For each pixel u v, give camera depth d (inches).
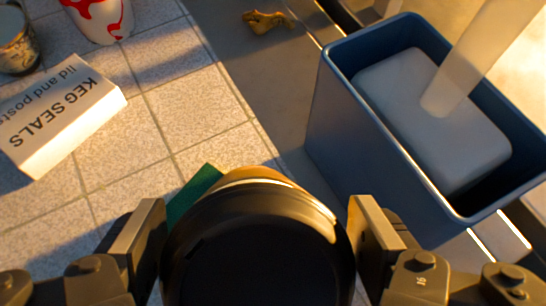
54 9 17.40
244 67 15.65
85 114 13.21
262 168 7.08
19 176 13.35
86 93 13.57
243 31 16.62
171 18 16.98
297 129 14.19
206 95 14.91
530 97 15.69
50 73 14.04
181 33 16.52
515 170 9.11
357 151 9.74
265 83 15.24
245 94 14.99
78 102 13.39
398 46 10.94
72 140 13.39
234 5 17.42
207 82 15.21
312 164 13.49
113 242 4.35
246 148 13.75
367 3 18.49
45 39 16.50
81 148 13.85
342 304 4.52
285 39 16.36
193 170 13.37
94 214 12.64
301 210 4.44
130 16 15.87
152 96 14.93
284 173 13.26
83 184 13.17
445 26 17.69
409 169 7.87
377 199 9.90
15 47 13.81
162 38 16.40
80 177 13.30
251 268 4.43
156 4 17.43
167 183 13.14
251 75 15.44
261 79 15.34
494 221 12.39
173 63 15.72
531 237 13.97
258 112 14.58
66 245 12.15
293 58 15.84
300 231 4.31
